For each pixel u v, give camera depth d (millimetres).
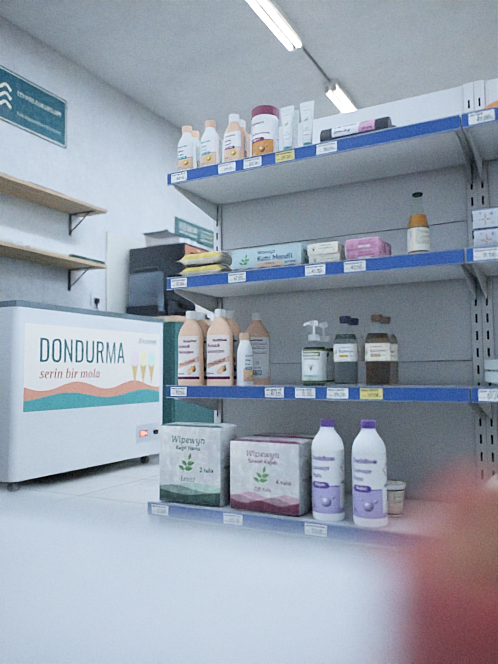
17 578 202
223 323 1840
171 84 4243
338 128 1691
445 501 159
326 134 1704
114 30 3574
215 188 1998
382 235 1895
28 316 2672
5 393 2611
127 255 4288
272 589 190
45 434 2730
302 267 1689
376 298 1891
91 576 203
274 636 156
